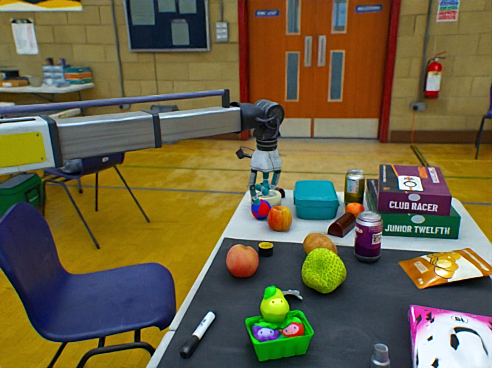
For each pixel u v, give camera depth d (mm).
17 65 6274
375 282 1076
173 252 2893
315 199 1432
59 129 909
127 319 1441
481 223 3236
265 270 1139
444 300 1004
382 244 1276
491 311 966
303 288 1056
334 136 5910
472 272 1052
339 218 1361
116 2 5743
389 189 1327
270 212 1371
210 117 1094
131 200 3842
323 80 5716
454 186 4004
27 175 3785
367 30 5444
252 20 5656
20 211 1510
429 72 5171
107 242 3061
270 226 1379
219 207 3637
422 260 1125
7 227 1384
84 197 3942
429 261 1112
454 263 1081
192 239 3071
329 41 5561
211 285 1076
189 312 973
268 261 1184
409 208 1304
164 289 1607
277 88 5857
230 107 1141
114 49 5938
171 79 5915
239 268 1073
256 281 1089
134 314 1467
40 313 1409
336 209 1441
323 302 1000
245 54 5653
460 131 5421
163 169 4729
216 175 4484
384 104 5489
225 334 901
